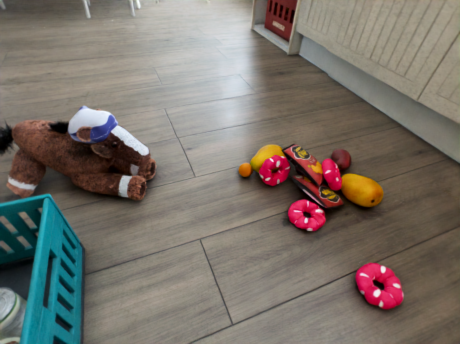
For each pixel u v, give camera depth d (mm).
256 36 2089
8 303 513
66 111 1214
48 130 780
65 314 513
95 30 2039
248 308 635
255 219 824
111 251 726
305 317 625
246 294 658
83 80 1439
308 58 1770
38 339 402
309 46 1733
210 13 2525
